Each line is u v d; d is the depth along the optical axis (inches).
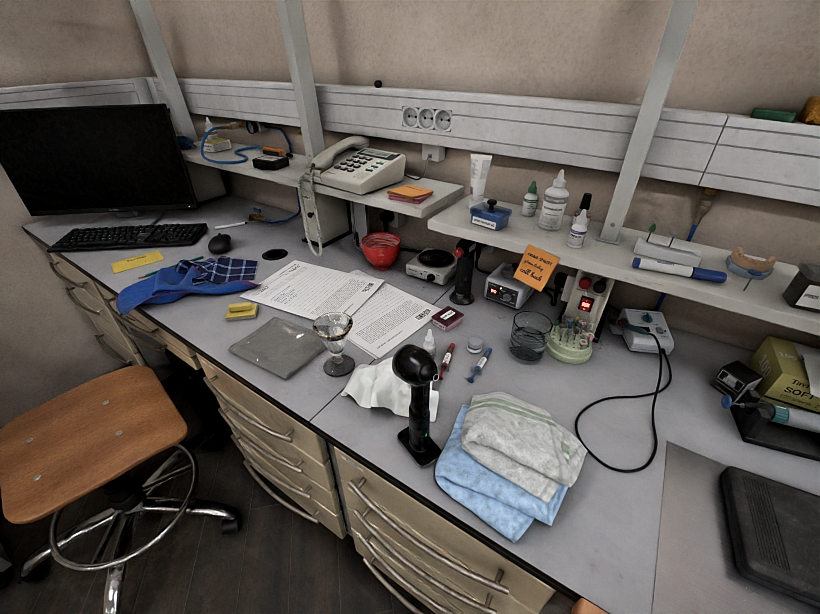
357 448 21.56
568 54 26.58
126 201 47.23
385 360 27.08
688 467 20.56
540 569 16.43
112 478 32.96
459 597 22.45
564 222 30.11
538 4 26.07
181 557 43.96
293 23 32.41
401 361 17.55
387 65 34.75
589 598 15.49
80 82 47.98
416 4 30.62
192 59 49.74
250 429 34.74
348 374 26.55
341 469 26.27
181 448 49.06
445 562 20.41
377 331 30.56
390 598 41.01
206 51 47.44
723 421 23.26
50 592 40.31
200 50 47.98
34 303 53.10
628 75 25.25
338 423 23.01
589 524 18.07
